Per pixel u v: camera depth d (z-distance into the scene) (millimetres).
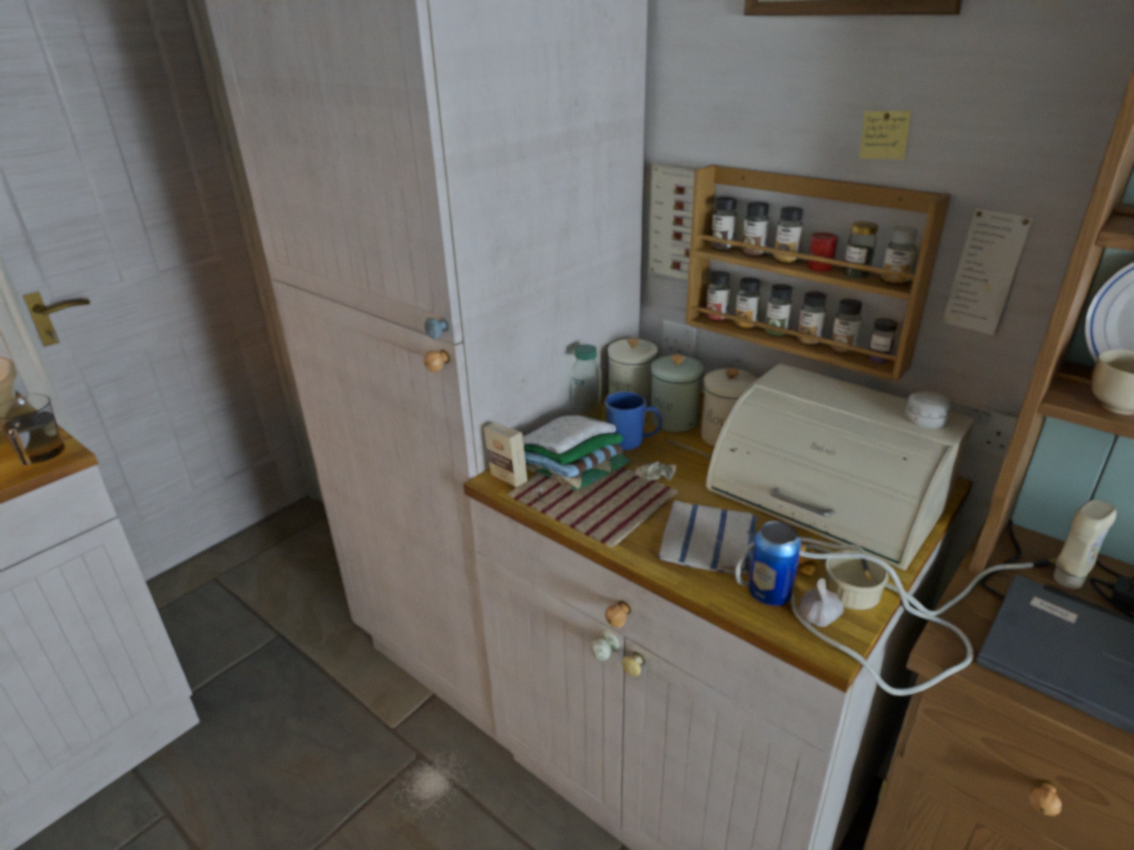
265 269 2439
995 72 1111
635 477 1411
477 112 1163
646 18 1409
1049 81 1074
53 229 2017
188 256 2315
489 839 1736
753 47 1324
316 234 1429
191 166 2238
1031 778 1062
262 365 2614
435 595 1731
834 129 1292
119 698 1773
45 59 1886
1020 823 1108
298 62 1248
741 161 1427
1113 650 1059
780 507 1272
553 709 1568
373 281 1369
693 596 1135
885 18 1174
